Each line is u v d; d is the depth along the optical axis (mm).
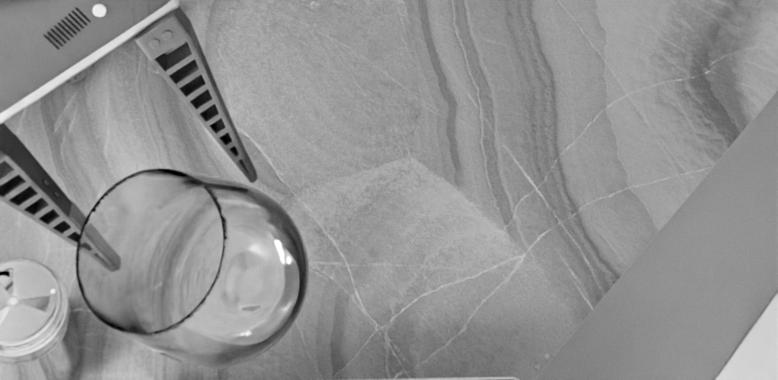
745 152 1001
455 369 831
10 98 445
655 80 1025
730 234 949
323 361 814
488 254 890
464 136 948
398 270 866
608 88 1008
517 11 1036
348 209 887
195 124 901
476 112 964
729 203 967
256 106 922
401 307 850
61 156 861
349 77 957
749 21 1090
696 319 897
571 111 985
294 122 921
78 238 489
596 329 874
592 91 1003
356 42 979
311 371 808
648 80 1023
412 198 904
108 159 868
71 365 743
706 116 1014
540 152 955
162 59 466
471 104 968
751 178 986
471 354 841
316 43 970
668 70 1034
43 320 653
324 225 875
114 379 776
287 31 970
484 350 844
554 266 896
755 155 1002
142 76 916
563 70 1009
